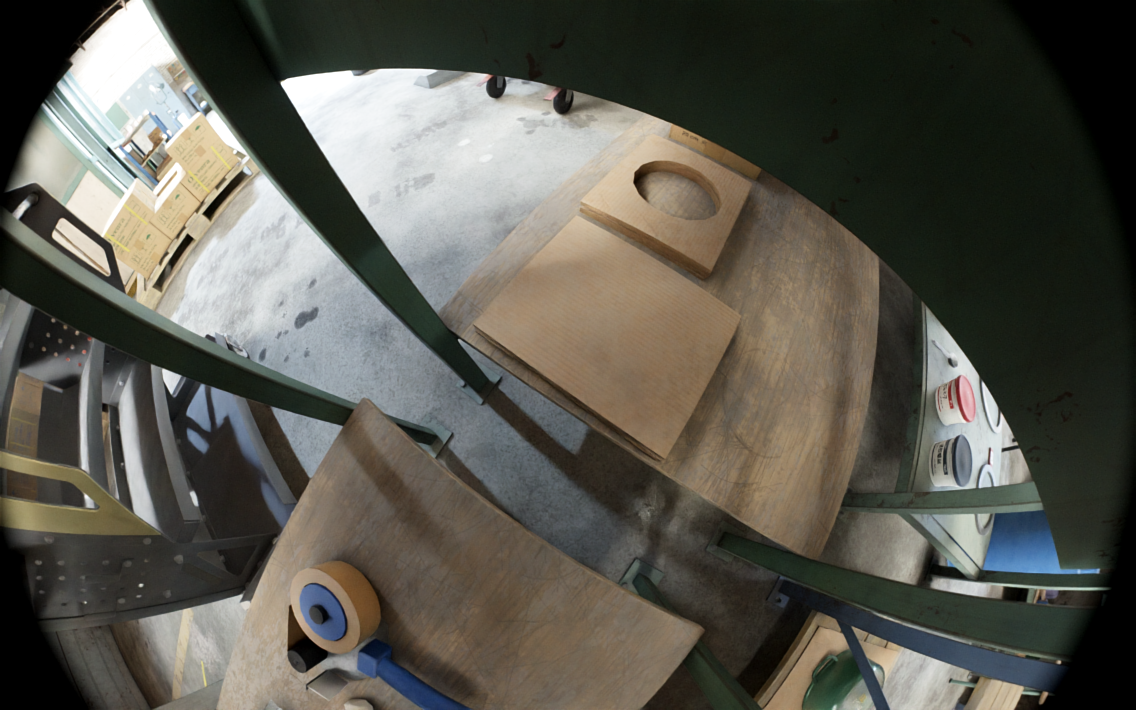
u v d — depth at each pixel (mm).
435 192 907
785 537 354
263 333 750
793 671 352
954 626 76
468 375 594
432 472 334
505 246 496
